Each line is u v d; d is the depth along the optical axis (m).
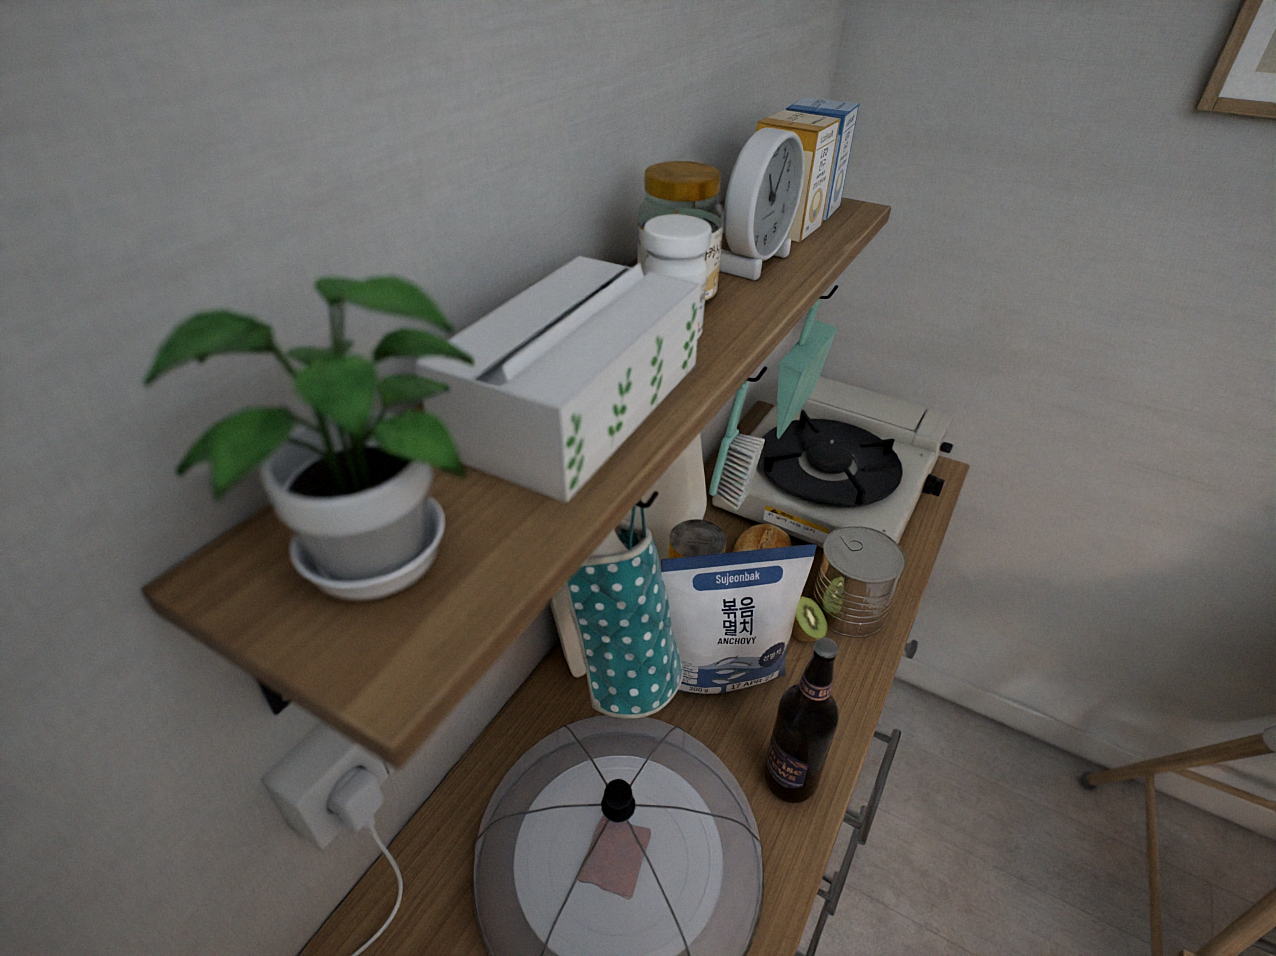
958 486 1.229
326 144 0.437
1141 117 1.042
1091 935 1.419
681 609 0.799
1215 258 1.086
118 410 0.382
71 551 0.384
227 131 0.384
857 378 1.487
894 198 1.267
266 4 0.381
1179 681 1.489
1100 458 1.328
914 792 1.639
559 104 0.616
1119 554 1.408
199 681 0.483
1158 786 1.646
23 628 0.375
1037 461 1.391
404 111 0.479
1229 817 1.595
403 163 0.492
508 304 0.547
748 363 0.637
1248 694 1.429
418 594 0.420
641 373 0.531
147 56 0.341
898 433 1.199
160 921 0.521
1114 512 1.369
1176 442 1.249
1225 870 1.518
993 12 1.062
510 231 0.614
